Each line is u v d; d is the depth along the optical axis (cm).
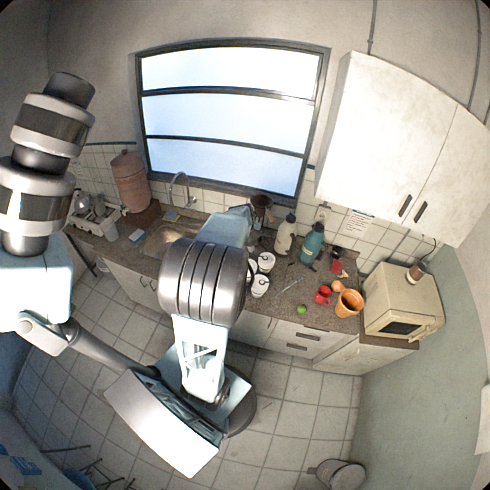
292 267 123.0
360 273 140.1
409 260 116.9
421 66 42.1
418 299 82.9
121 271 134.6
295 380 149.0
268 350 167.8
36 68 56.0
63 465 47.3
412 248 109.7
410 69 46.1
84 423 92.2
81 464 59.1
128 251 121.1
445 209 56.4
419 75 45.8
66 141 13.3
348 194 69.5
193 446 29.3
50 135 11.3
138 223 134.0
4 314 10.8
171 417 33.5
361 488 53.7
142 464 81.9
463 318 64.3
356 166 61.2
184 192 133.9
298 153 102.2
